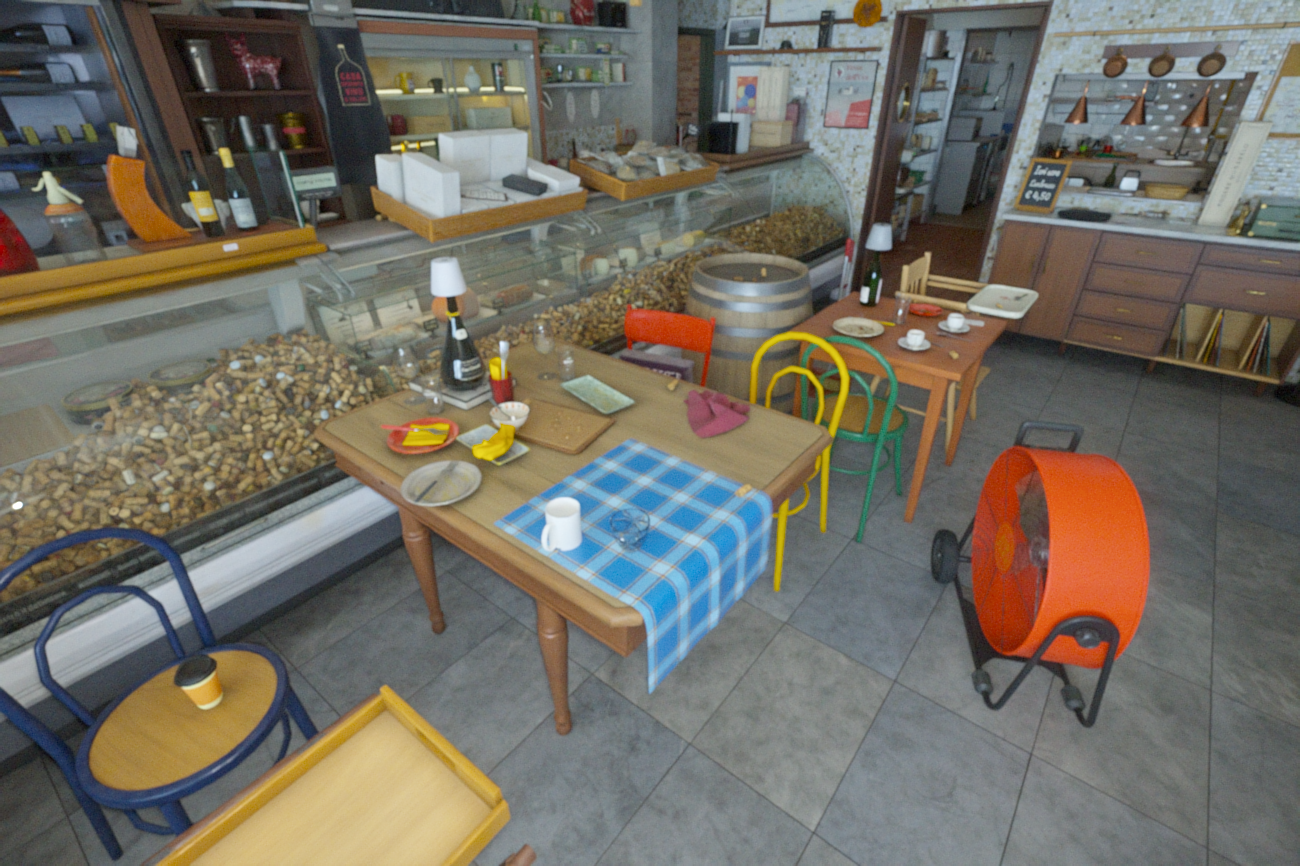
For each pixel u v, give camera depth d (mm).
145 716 1450
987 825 1677
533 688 2046
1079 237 4001
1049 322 4287
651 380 2303
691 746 1869
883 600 2379
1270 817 1702
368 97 3903
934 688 2042
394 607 2357
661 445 1903
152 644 1900
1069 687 1983
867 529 2745
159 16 3133
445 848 877
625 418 2052
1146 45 3802
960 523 2780
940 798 1738
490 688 2047
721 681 2067
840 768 1811
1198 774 1801
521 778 1788
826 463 2498
